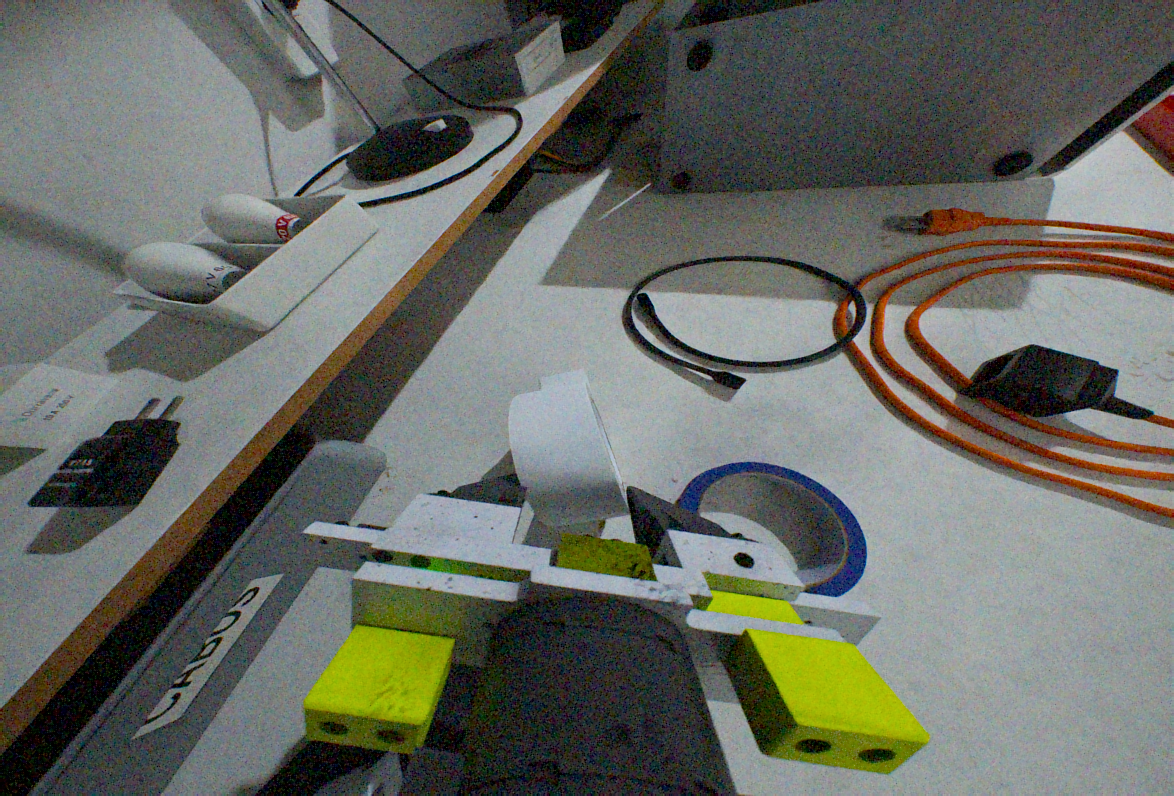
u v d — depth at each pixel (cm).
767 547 12.2
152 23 28.3
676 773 5.3
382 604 8.8
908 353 25.1
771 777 15.3
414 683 7.9
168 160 31.2
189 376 20.3
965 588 17.4
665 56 60.1
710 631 8.5
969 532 18.6
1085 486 18.2
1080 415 20.5
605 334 32.7
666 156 39.3
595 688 6.2
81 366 24.1
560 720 5.8
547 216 47.9
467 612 8.7
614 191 47.8
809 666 7.6
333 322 20.2
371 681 7.8
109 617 13.2
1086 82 25.2
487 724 6.3
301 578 24.2
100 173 28.0
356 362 38.6
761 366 26.6
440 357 36.0
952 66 26.3
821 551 19.3
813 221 35.4
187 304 18.7
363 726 7.4
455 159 31.4
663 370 28.9
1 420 17.8
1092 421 20.2
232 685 21.7
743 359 27.8
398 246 23.9
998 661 15.7
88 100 26.6
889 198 34.8
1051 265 26.0
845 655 8.0
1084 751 13.9
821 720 6.5
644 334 31.7
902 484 20.5
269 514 20.3
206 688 20.1
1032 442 20.3
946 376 23.5
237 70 33.6
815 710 6.7
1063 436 19.8
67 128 26.1
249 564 20.1
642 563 9.4
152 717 17.7
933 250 29.3
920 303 27.2
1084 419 20.4
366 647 8.5
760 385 26.2
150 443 15.7
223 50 32.4
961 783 14.1
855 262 31.0
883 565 18.6
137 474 15.1
